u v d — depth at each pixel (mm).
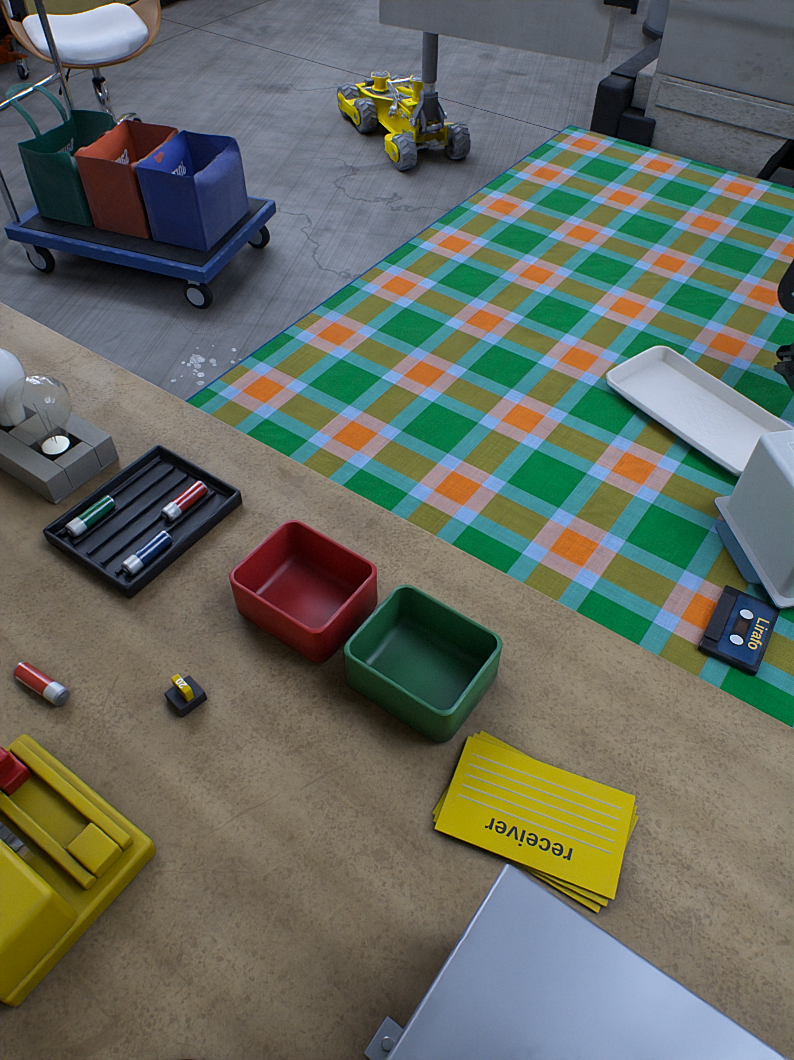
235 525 750
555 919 401
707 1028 370
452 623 636
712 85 2221
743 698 834
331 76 3823
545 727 615
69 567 716
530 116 3528
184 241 2455
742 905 531
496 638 609
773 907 530
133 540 731
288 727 614
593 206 1524
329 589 696
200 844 556
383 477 1045
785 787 584
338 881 540
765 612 895
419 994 496
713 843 558
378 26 4285
